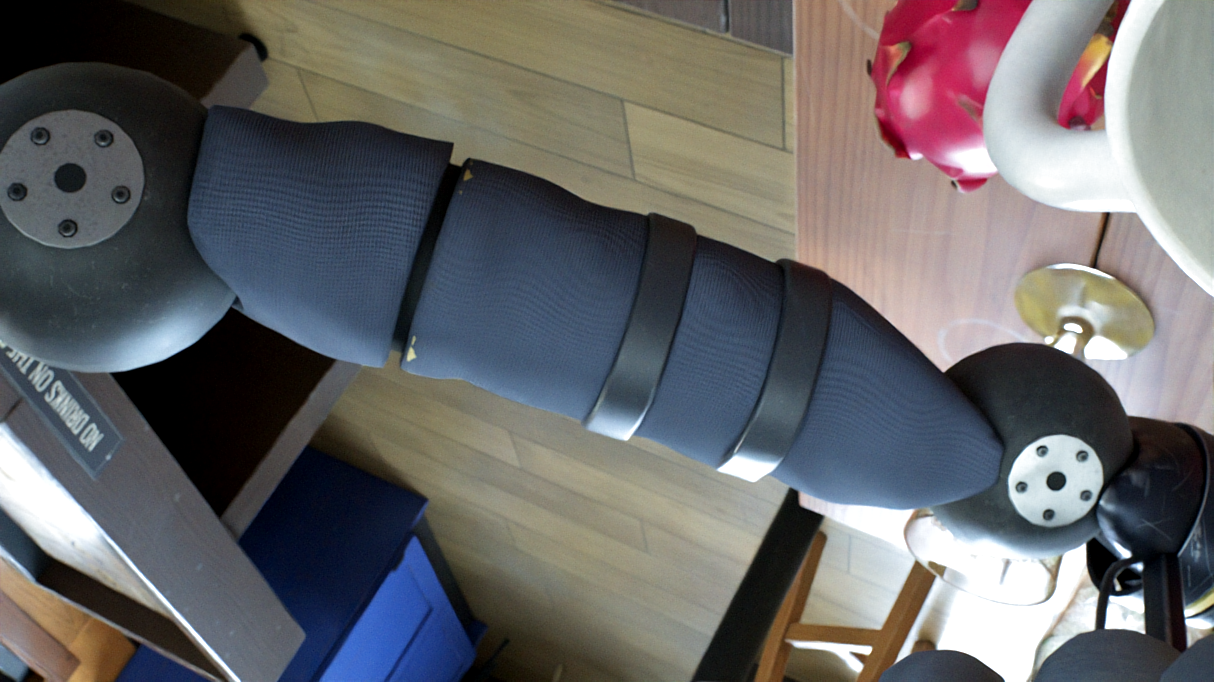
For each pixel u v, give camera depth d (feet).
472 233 1.382
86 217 1.293
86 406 7.182
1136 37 0.931
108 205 1.299
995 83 1.258
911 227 2.384
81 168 1.300
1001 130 1.200
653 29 6.195
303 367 9.655
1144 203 1.045
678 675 13.314
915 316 2.580
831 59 2.160
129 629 10.191
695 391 1.424
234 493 9.152
